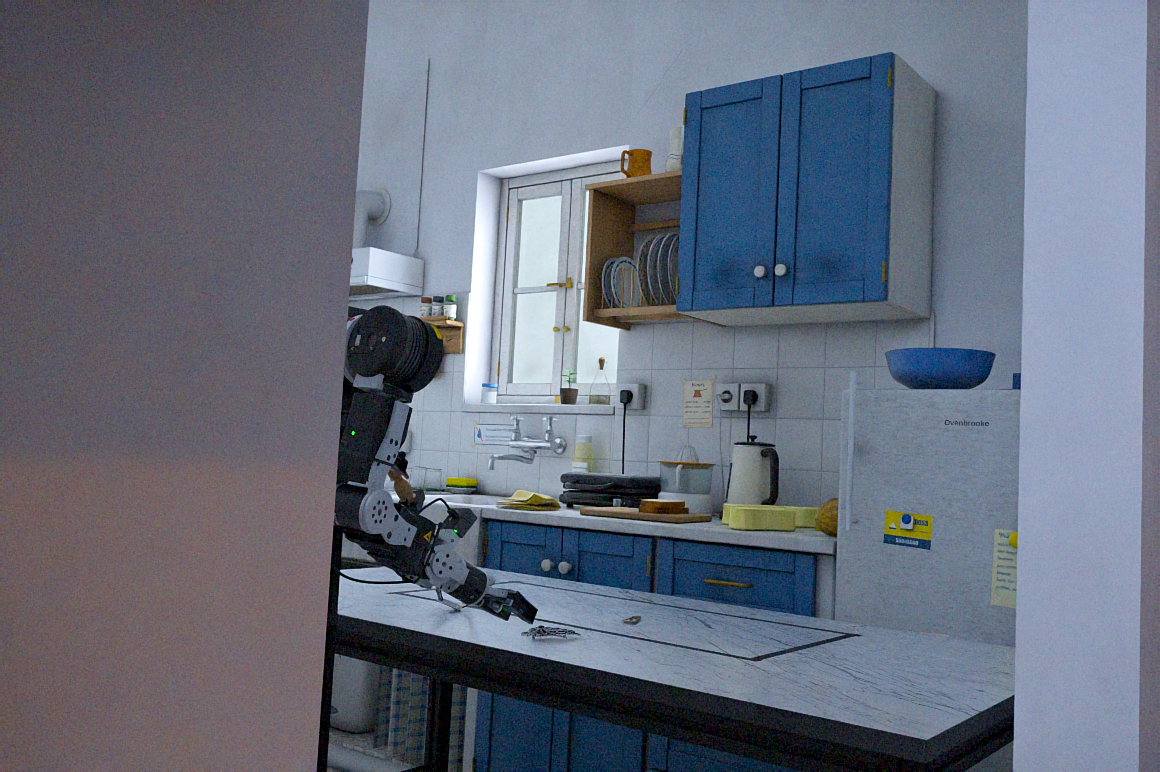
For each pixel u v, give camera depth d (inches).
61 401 7.14
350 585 86.38
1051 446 43.67
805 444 117.19
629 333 133.55
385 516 53.53
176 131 7.84
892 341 112.07
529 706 108.61
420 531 57.23
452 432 151.39
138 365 7.59
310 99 8.84
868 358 113.56
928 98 109.76
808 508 106.77
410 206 161.91
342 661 133.08
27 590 6.96
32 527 6.98
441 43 160.93
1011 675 61.84
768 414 120.37
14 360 6.89
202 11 8.02
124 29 7.52
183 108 7.89
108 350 7.41
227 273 8.19
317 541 8.88
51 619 7.08
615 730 101.77
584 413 136.46
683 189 115.29
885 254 100.29
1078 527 42.75
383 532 53.50
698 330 127.22
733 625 75.52
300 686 8.73
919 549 83.72
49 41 7.09
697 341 127.17
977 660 66.30
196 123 7.98
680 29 133.39
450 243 155.71
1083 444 42.92
